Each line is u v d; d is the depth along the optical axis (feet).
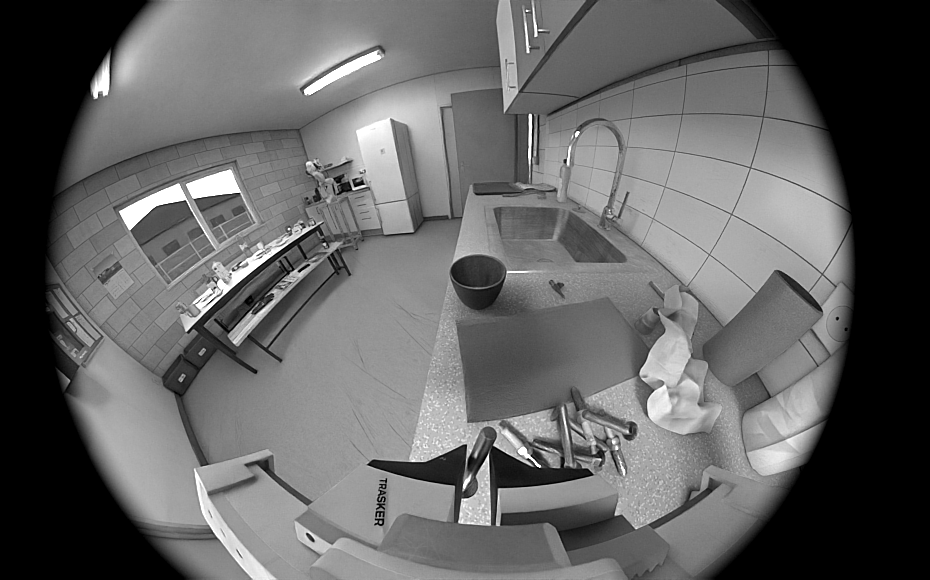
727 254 0.374
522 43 1.100
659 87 0.494
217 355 3.316
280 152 6.695
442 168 8.844
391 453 2.056
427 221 10.898
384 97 6.494
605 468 0.257
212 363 2.998
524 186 3.336
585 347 0.630
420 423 0.501
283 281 4.295
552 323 0.769
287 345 3.973
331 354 3.780
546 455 0.355
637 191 1.161
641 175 1.060
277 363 3.436
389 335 4.231
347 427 2.378
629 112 0.930
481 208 2.409
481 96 5.205
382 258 7.620
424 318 4.607
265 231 6.760
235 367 3.092
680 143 0.553
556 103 2.039
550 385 0.543
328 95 5.152
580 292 0.912
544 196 2.592
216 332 3.998
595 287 0.921
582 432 0.358
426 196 10.026
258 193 6.003
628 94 0.835
